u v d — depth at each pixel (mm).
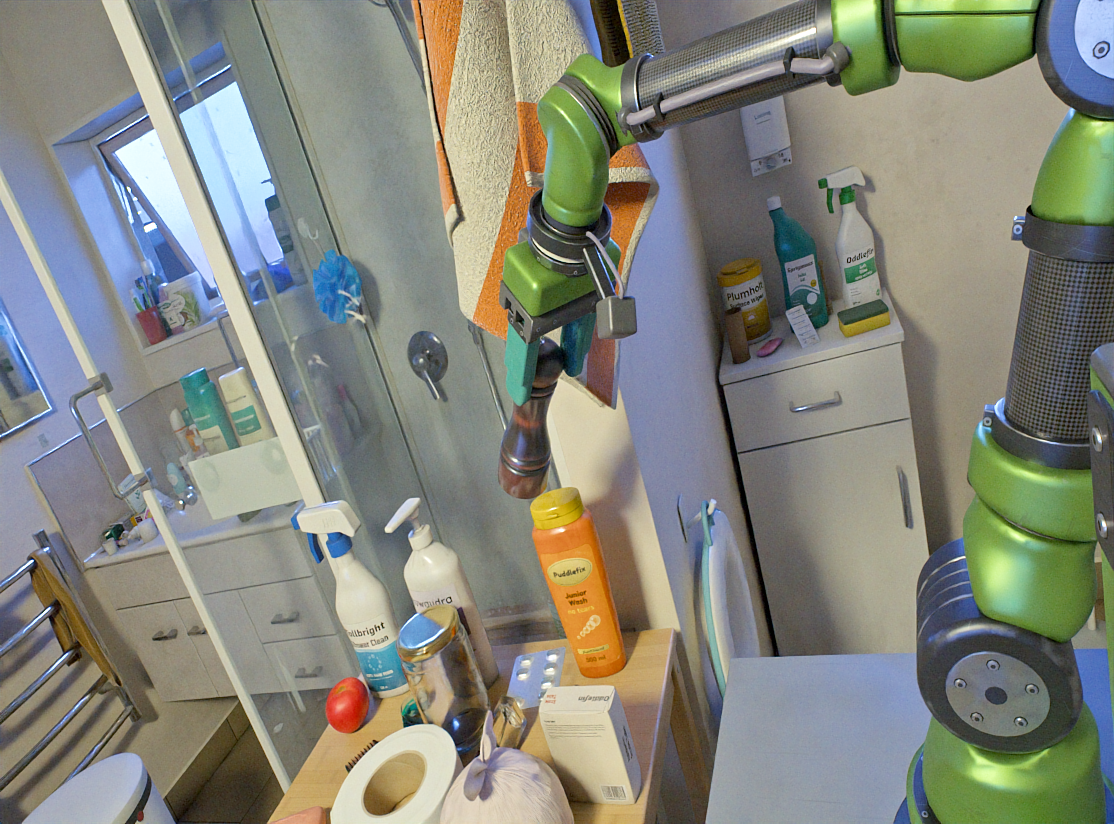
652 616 975
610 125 486
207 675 2226
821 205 1646
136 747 2272
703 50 427
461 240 727
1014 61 332
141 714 2205
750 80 406
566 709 716
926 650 437
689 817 1086
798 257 1550
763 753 724
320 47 1885
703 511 1047
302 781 949
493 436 2147
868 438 1520
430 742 833
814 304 1575
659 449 1011
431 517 2299
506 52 724
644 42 881
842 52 366
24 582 2045
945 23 344
